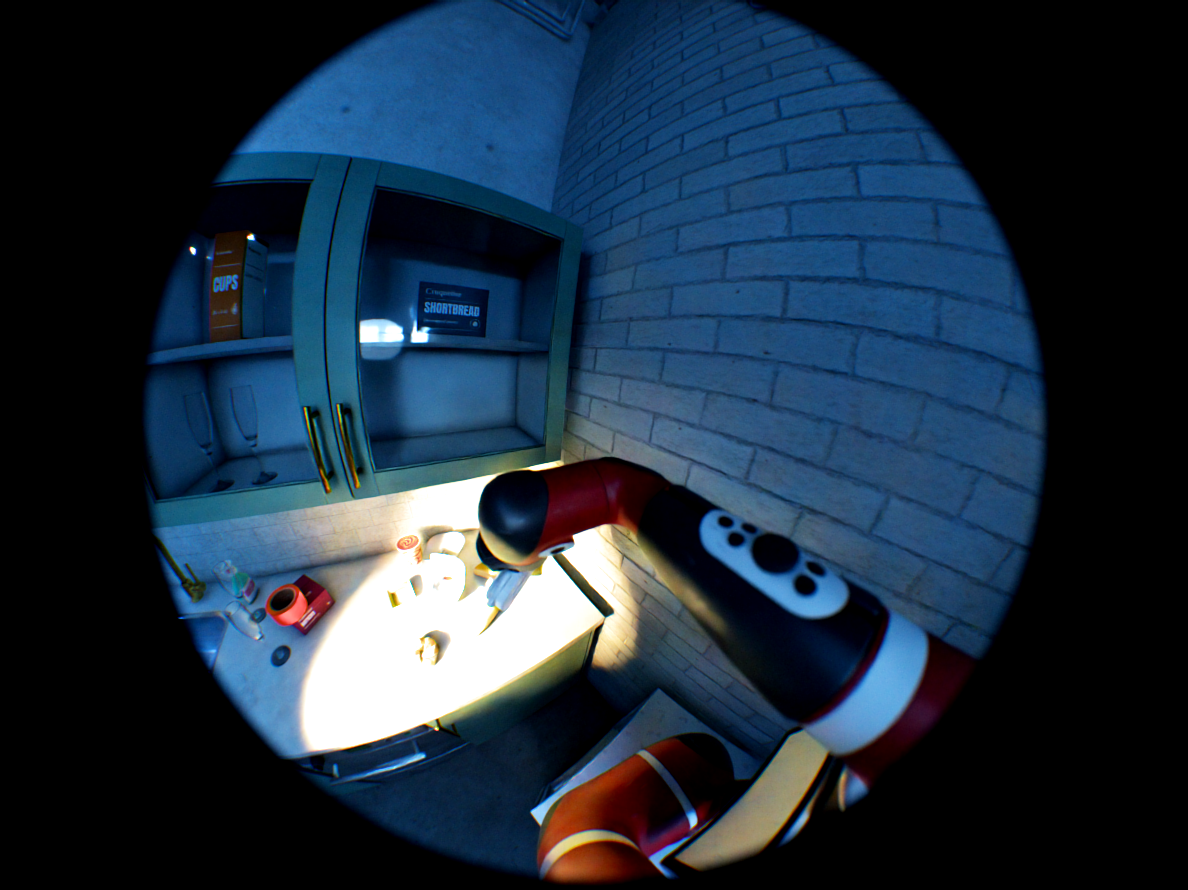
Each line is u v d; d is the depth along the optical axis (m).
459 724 0.337
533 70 0.347
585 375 0.629
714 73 0.164
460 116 0.344
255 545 0.282
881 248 0.132
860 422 0.198
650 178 0.369
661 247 0.393
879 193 0.103
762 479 0.311
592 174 0.501
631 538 0.553
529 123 0.477
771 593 0.091
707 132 0.243
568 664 0.627
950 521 0.097
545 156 0.579
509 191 0.572
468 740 0.390
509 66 0.298
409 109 0.244
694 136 0.264
